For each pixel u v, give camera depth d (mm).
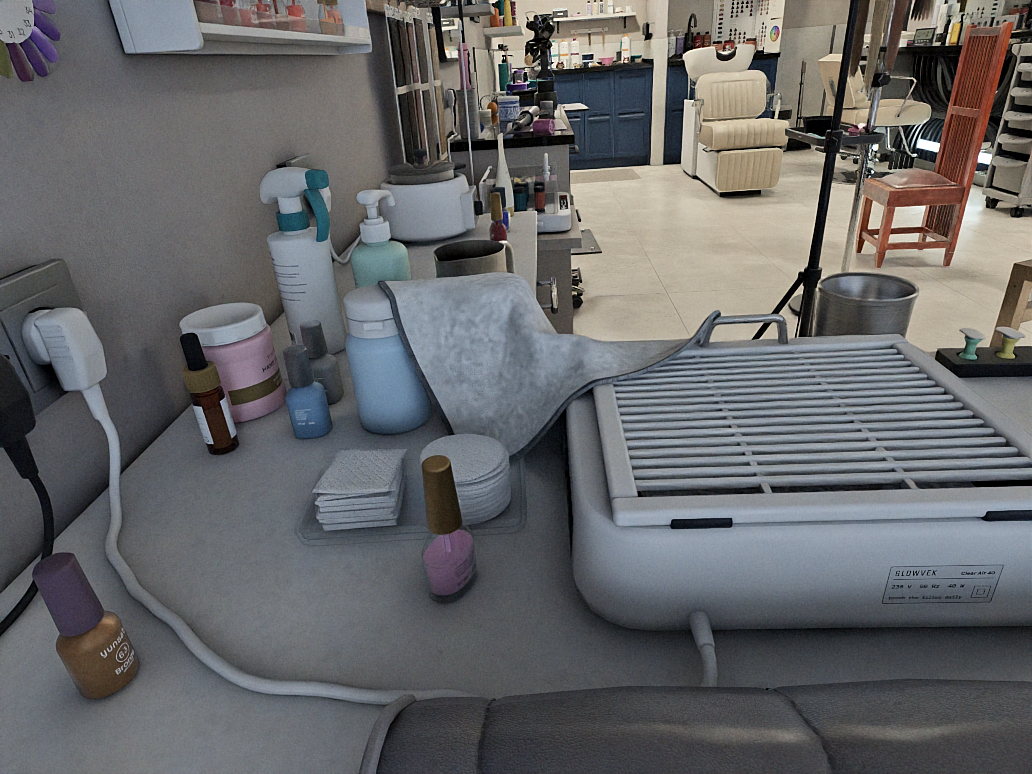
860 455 334
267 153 841
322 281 660
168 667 339
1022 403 516
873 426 358
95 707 321
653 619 320
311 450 523
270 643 349
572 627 344
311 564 402
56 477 466
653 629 326
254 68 815
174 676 334
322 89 1064
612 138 6186
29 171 454
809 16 6194
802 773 197
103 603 385
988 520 293
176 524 448
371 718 305
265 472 499
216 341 538
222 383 554
